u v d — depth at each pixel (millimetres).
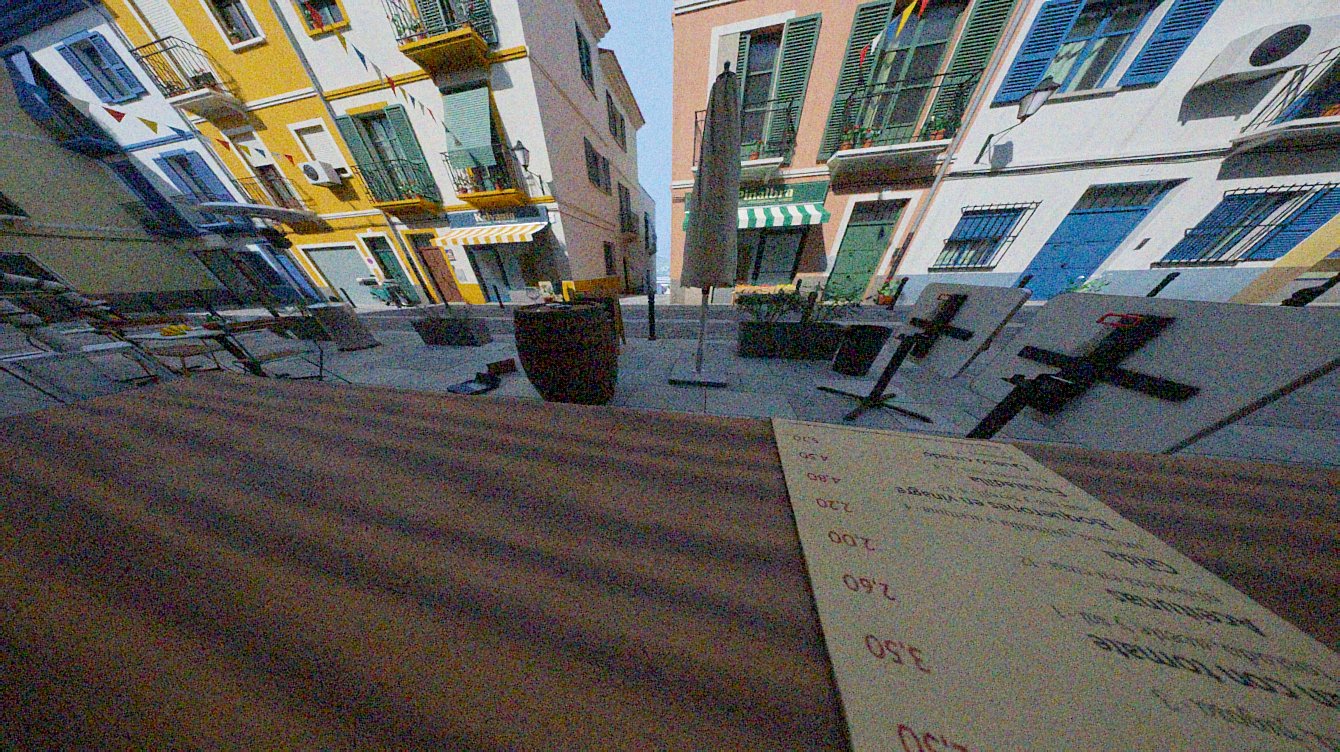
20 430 335
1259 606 131
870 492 203
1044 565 151
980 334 1268
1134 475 217
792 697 111
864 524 178
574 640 130
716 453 257
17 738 107
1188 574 145
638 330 4351
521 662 123
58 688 119
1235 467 222
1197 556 158
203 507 213
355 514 203
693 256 1760
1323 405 1710
